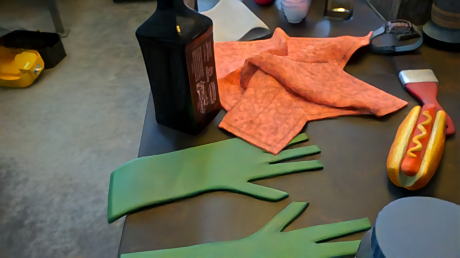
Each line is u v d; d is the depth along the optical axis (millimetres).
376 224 339
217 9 965
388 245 324
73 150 1850
